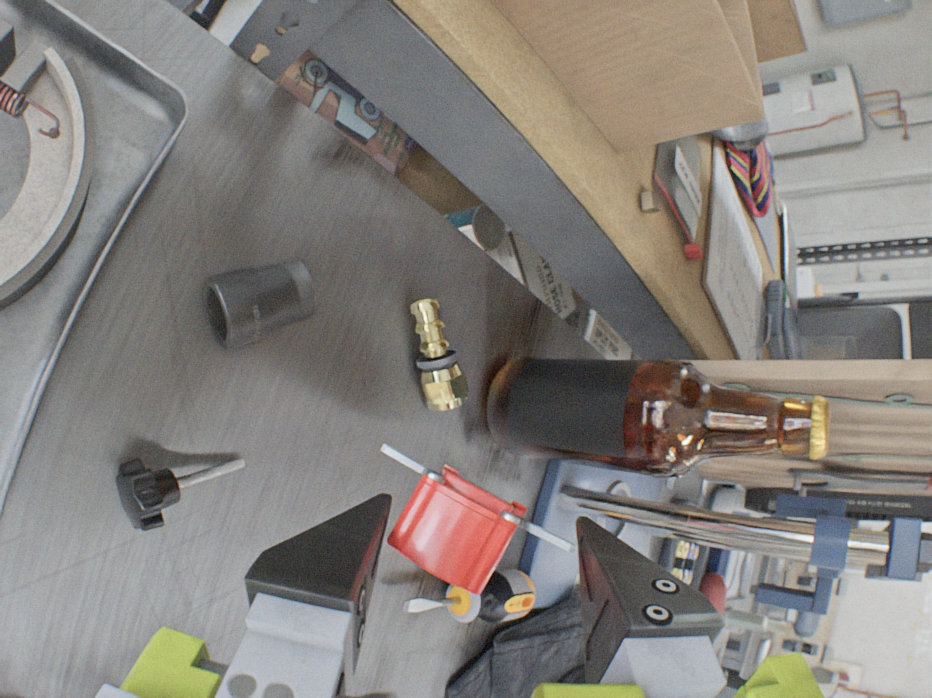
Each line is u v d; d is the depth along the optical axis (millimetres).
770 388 264
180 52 169
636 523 286
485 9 232
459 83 242
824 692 1569
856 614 1655
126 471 144
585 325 905
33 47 109
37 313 134
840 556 189
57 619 128
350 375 229
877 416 246
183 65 171
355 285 233
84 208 145
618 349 965
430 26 213
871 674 1463
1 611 114
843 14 2090
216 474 174
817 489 422
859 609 1656
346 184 230
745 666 1512
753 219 685
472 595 249
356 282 233
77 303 130
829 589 248
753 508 531
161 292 169
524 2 230
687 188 399
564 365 265
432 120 276
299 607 95
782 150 2829
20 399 128
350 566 108
